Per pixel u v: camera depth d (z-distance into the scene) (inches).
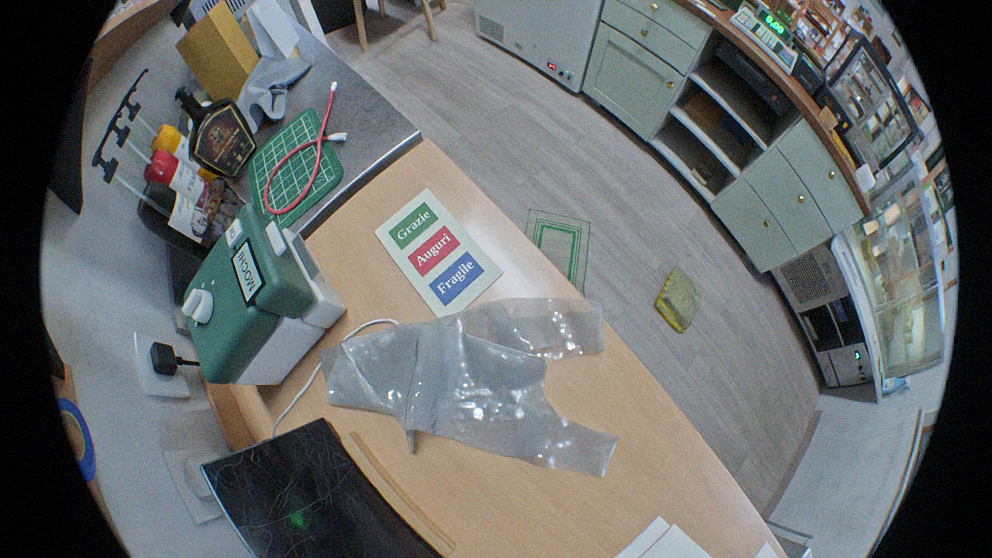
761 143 32.68
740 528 8.74
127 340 4.77
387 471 10.73
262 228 8.75
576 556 9.41
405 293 13.13
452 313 12.78
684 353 46.17
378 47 71.67
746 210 42.75
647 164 57.85
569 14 44.58
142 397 4.49
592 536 9.76
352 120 16.39
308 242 13.87
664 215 54.18
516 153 57.74
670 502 10.04
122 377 3.57
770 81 23.67
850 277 23.39
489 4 56.68
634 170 57.20
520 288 13.24
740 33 23.92
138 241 7.56
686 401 43.55
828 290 32.73
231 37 13.11
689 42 31.20
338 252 13.70
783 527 13.77
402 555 7.81
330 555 5.75
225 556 3.55
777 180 32.77
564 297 13.13
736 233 48.12
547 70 62.26
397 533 8.63
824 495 18.17
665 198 55.40
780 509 28.41
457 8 78.72
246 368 8.51
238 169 15.01
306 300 9.61
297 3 37.61
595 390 11.92
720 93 35.48
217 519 4.78
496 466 10.97
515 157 57.43
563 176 56.22
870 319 20.88
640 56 41.13
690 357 45.92
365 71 67.73
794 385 42.40
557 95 63.40
